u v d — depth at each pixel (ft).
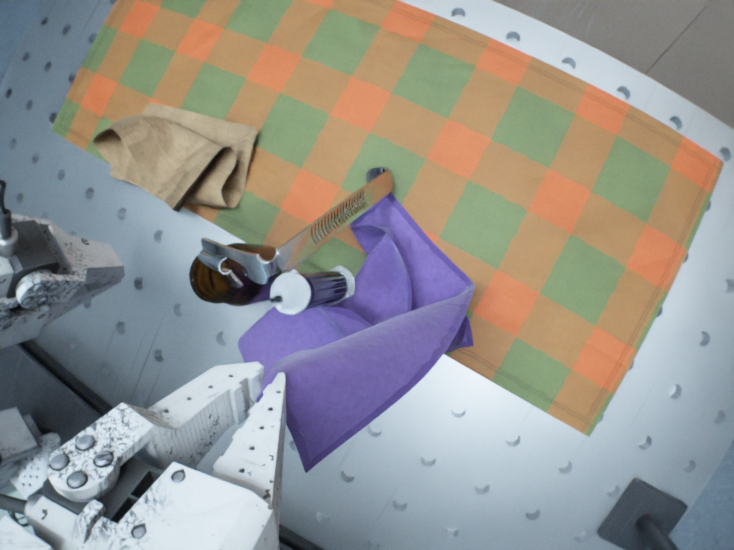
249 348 1.261
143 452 0.465
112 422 0.430
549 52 1.153
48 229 0.697
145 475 0.409
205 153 1.204
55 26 1.433
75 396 1.266
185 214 1.339
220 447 1.339
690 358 1.110
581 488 1.167
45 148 1.439
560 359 1.170
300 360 0.656
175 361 1.357
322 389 0.640
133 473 0.407
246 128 1.266
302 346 1.238
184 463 0.496
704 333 1.123
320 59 1.257
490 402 1.206
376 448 1.259
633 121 1.119
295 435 0.612
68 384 1.375
